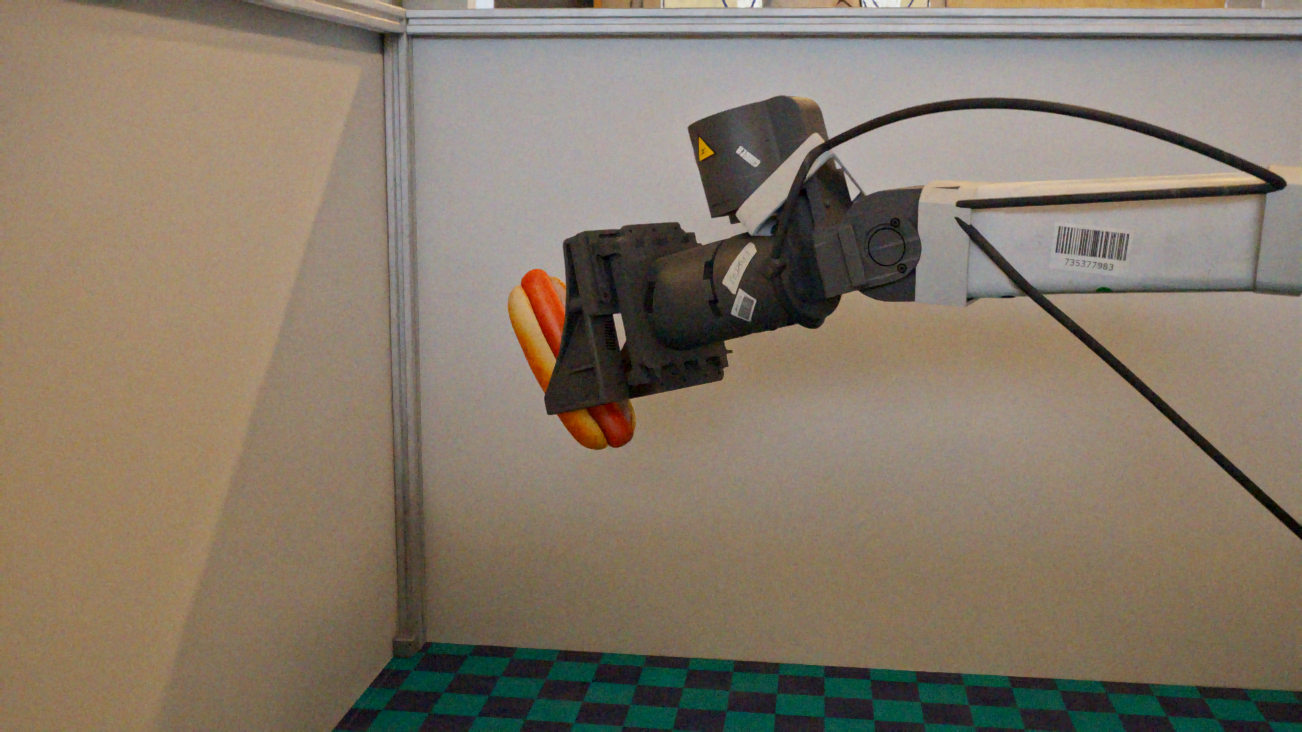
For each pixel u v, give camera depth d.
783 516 1.119
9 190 0.583
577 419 0.815
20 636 0.601
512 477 1.144
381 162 1.079
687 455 1.120
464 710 1.044
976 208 0.629
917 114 0.599
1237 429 1.056
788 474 1.112
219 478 0.802
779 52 1.051
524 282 0.838
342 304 1.001
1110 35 1.012
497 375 1.130
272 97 0.861
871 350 1.084
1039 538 1.093
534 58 1.077
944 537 1.104
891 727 1.020
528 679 1.104
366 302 1.054
